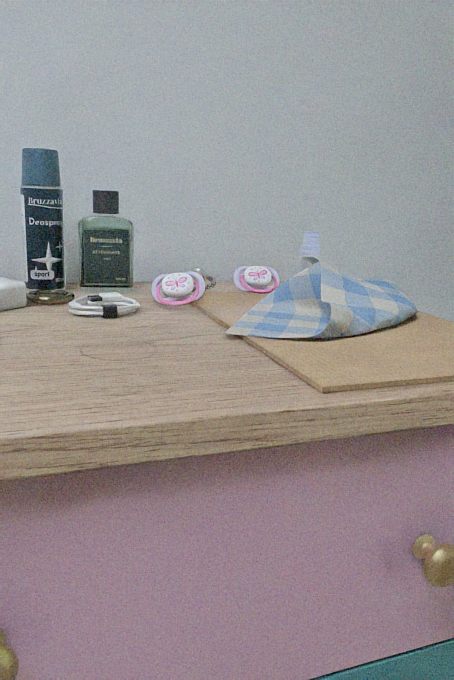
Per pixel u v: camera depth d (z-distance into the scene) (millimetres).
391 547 417
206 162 760
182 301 590
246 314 556
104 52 681
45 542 318
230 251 806
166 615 362
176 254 780
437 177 894
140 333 491
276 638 401
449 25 831
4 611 321
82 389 351
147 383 367
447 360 436
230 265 812
